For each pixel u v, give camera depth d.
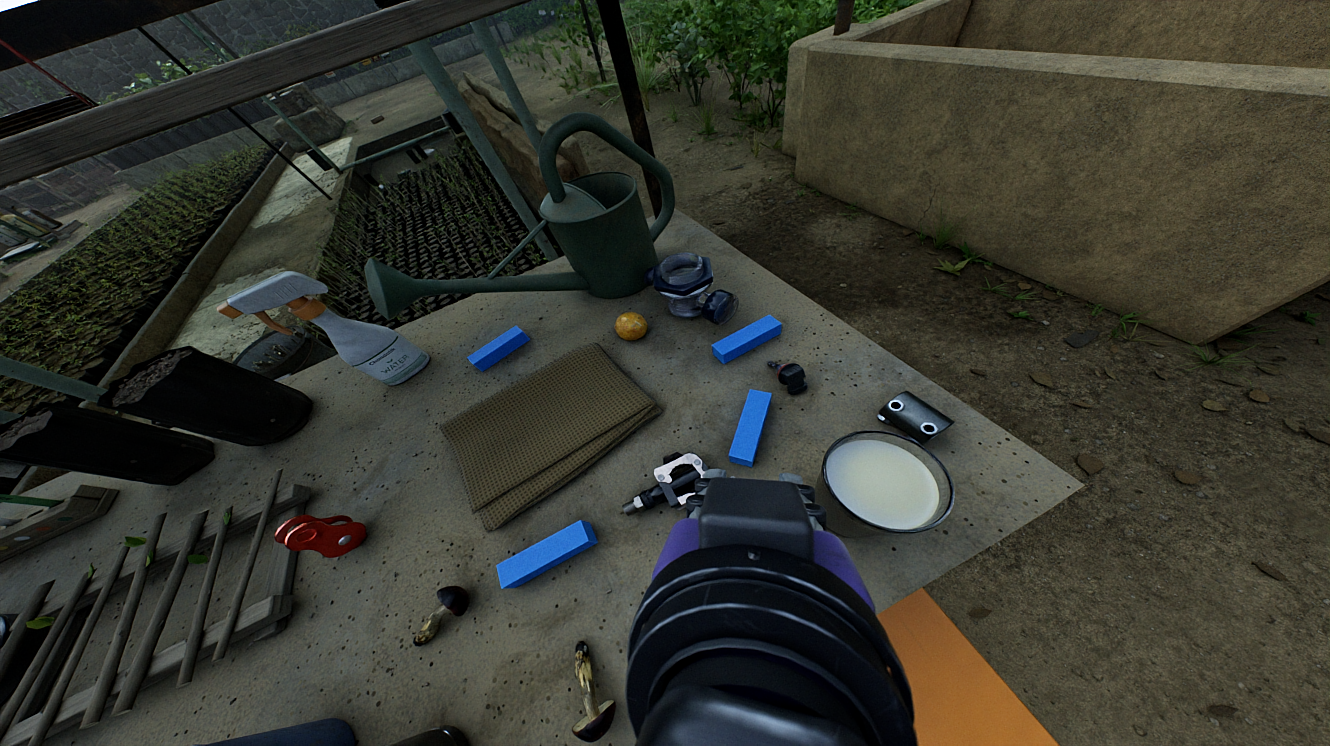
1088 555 0.852
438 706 0.310
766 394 0.404
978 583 0.862
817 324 0.482
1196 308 1.044
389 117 6.348
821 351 0.453
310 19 8.370
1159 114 0.912
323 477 0.497
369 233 3.247
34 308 3.188
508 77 0.950
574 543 0.347
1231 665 0.706
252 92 0.277
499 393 0.483
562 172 1.527
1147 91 0.908
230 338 2.434
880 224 1.752
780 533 0.096
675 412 0.442
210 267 3.273
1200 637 0.737
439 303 2.266
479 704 0.305
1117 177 1.033
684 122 3.157
